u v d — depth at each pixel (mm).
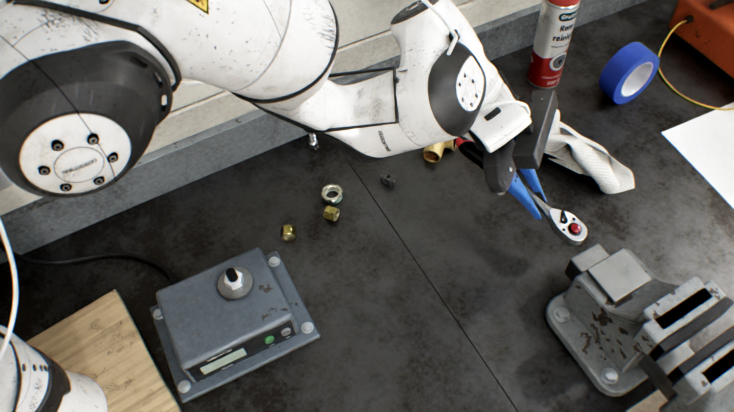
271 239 964
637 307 724
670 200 964
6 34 343
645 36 1231
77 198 945
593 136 1061
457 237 946
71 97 325
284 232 944
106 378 813
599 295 761
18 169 336
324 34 455
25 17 348
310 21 440
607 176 954
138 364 825
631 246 915
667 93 1121
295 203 1006
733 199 957
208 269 849
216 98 966
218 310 807
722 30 1094
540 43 1069
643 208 958
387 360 827
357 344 845
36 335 878
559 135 995
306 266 929
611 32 1244
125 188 981
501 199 986
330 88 639
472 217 968
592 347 798
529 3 1160
